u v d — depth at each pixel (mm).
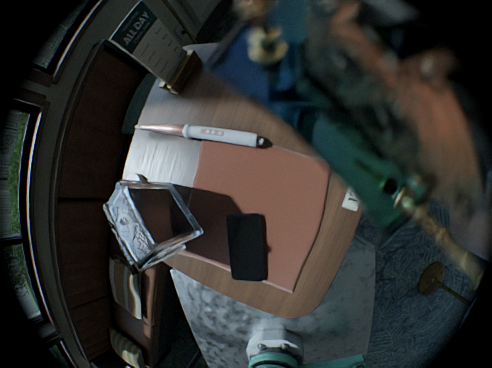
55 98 400
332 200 289
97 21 372
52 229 496
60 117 464
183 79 351
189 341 1240
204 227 350
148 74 657
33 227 418
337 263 286
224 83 339
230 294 339
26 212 420
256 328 392
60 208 512
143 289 780
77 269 618
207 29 1081
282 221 311
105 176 719
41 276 447
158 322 877
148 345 819
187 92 362
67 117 446
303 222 302
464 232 422
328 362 274
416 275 784
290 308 307
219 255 342
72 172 539
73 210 577
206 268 351
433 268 725
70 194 552
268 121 316
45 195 488
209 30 1109
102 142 637
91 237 695
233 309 408
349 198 281
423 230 785
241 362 405
